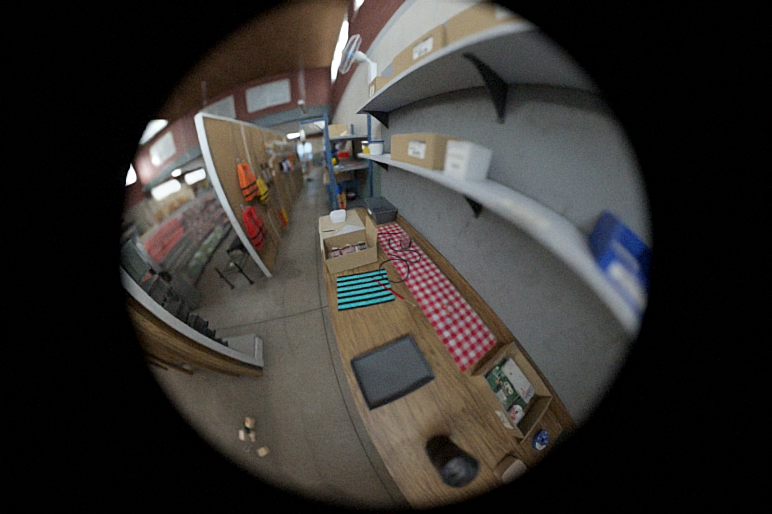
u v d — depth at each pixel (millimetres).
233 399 449
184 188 3155
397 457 162
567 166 162
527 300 357
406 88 405
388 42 439
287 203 3235
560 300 237
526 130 223
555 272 256
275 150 2469
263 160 1866
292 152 4164
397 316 612
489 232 483
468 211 556
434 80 303
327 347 1126
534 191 278
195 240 1545
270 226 2053
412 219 1029
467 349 466
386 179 1254
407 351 484
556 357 210
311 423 548
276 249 2141
